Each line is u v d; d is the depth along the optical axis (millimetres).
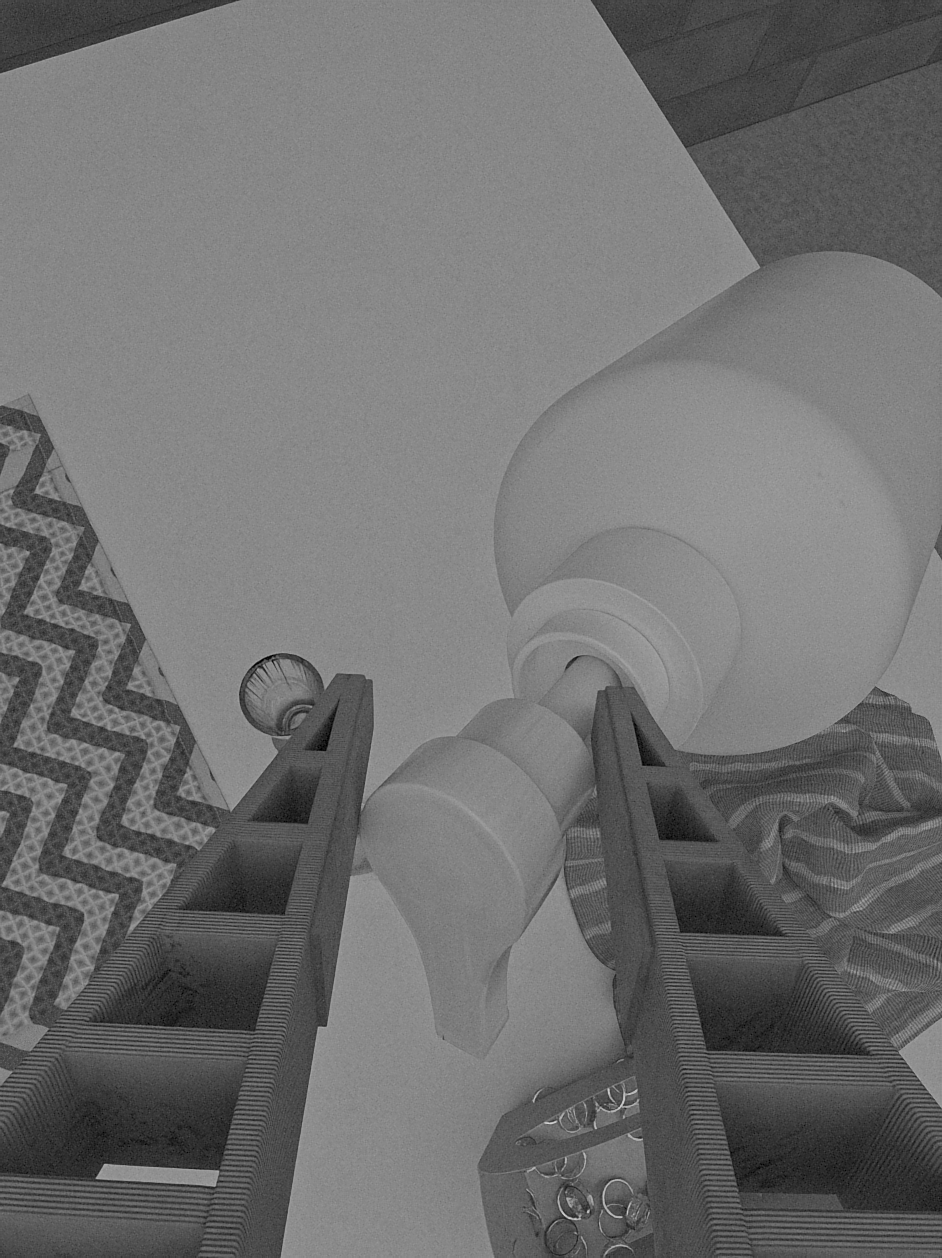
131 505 634
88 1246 64
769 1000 88
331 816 99
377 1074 553
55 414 647
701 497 144
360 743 113
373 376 675
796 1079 74
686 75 1460
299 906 88
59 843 571
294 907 88
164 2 960
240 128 722
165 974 87
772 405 141
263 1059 73
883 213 1650
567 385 685
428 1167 542
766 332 163
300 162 718
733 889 96
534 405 679
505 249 712
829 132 1689
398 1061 556
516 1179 527
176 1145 81
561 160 738
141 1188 64
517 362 687
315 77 741
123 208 695
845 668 150
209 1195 64
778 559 143
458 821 103
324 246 700
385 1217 534
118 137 712
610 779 110
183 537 631
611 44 774
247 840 96
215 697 605
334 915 95
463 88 750
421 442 664
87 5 925
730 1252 62
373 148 727
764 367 148
